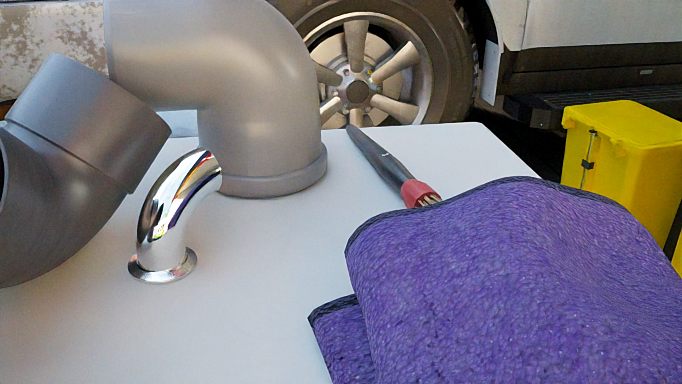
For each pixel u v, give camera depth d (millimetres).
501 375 286
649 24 2030
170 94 515
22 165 362
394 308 347
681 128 1665
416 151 668
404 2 1788
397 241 380
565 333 282
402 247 375
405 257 368
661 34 2067
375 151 618
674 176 1656
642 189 1635
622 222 404
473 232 359
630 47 2058
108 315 415
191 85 512
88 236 450
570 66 2039
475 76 1972
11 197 345
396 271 363
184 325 408
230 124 540
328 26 1775
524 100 2001
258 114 534
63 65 436
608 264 369
